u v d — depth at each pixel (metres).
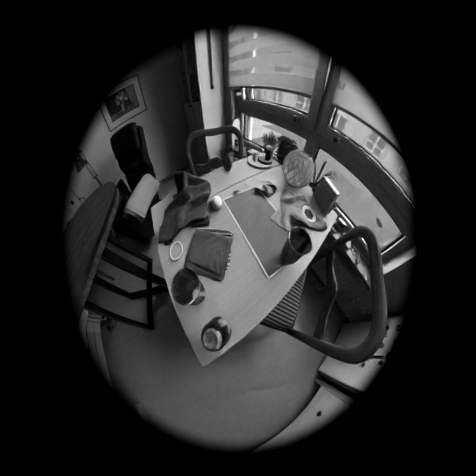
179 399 0.524
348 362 0.162
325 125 0.476
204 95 0.783
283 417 0.455
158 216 0.492
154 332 0.799
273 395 0.582
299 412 0.456
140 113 0.874
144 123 1.010
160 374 0.613
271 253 0.406
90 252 0.201
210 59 0.512
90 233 0.238
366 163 0.368
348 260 0.618
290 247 0.303
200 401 0.545
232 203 0.517
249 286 0.357
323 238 0.443
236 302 0.334
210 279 0.365
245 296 0.343
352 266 0.596
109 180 1.065
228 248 0.396
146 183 0.859
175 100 1.076
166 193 1.703
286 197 0.520
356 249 0.617
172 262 0.387
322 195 0.490
